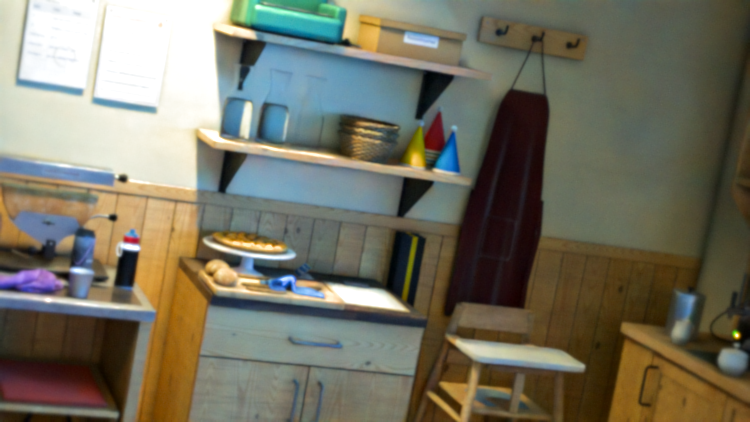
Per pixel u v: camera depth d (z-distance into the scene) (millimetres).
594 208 5325
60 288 4287
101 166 4722
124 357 4406
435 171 4837
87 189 4720
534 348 4970
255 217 4916
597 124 5264
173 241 4841
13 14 4548
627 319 5454
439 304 5195
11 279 4168
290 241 4971
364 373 4573
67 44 4604
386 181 5046
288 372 4491
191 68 4754
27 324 4739
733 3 5346
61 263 4556
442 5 4989
